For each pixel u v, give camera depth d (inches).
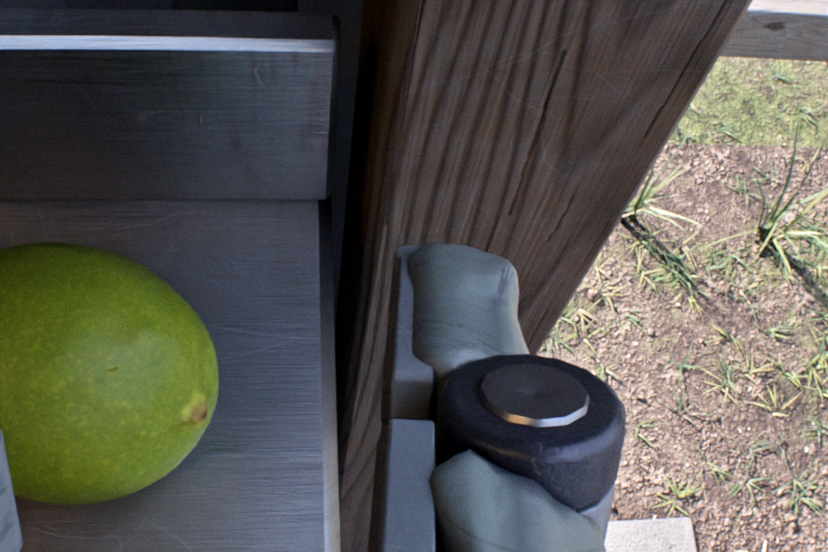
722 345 50.57
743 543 45.67
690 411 48.58
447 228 10.37
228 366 9.67
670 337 50.42
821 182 56.46
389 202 9.78
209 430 9.35
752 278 52.74
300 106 9.01
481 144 8.90
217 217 10.45
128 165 9.72
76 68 8.25
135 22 8.11
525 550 2.30
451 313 3.32
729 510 46.36
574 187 9.73
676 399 48.64
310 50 8.28
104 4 11.29
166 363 7.45
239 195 10.42
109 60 8.19
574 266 11.45
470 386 2.86
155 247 10.19
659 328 50.60
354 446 18.10
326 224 10.67
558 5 7.20
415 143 8.81
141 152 9.52
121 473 7.53
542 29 7.44
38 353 7.00
